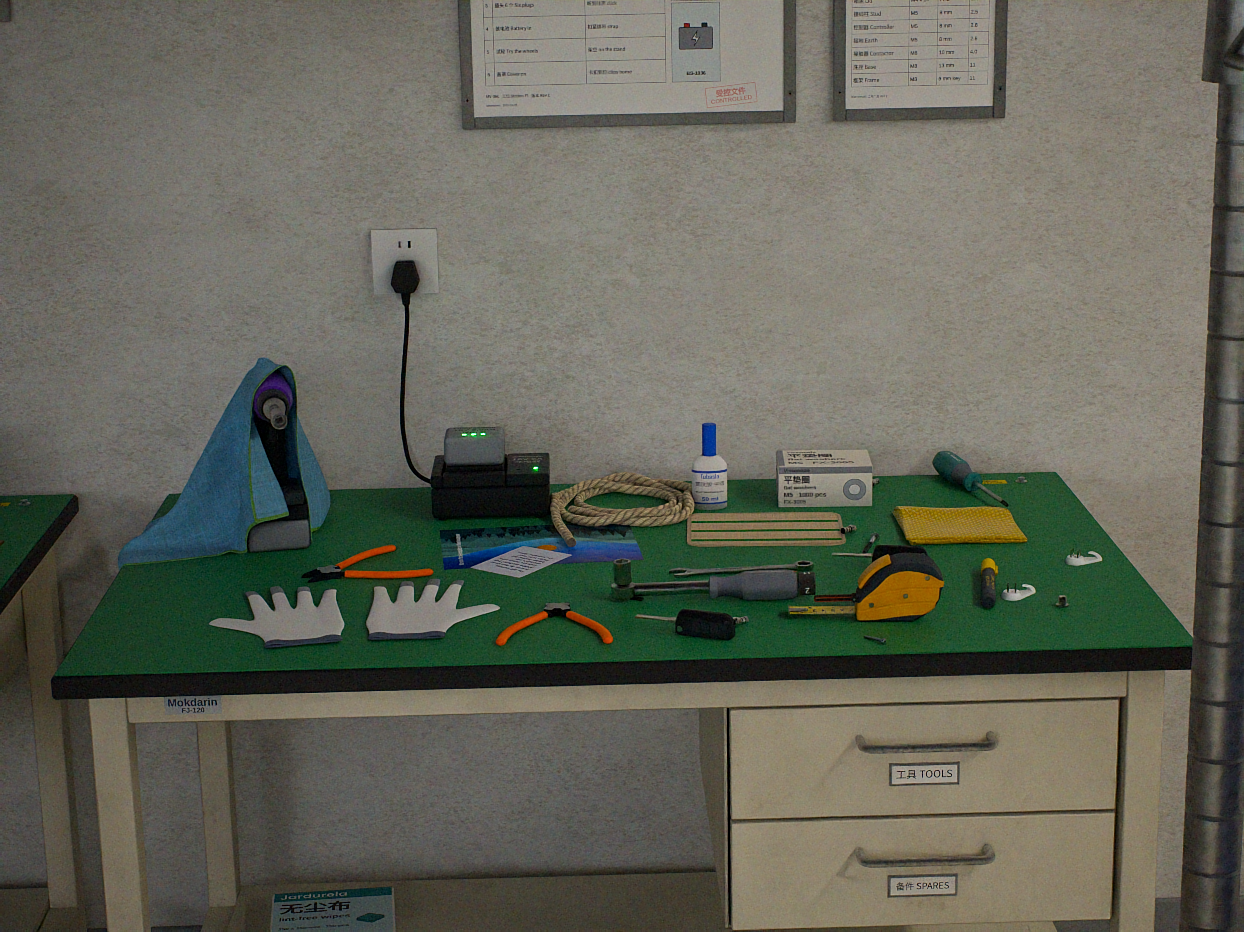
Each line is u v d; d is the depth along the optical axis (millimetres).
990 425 3103
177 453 3083
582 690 2409
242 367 3056
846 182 3014
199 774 3200
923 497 2962
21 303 3027
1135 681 2423
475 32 2947
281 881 3244
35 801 3204
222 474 2807
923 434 3103
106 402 3063
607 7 2943
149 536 2791
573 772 3214
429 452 3092
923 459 3112
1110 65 2984
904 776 2447
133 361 3050
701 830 3241
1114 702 2434
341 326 3045
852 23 2956
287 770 3202
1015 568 2657
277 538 2772
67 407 3063
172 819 3216
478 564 2709
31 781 3196
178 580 2673
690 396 3082
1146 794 2456
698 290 3045
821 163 3007
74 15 2934
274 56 2954
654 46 2957
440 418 3080
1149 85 2992
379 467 3095
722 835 2517
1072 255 3046
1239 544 916
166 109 2967
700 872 3179
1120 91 2993
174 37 2945
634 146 2995
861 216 3026
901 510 2859
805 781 2447
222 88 2963
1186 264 3054
